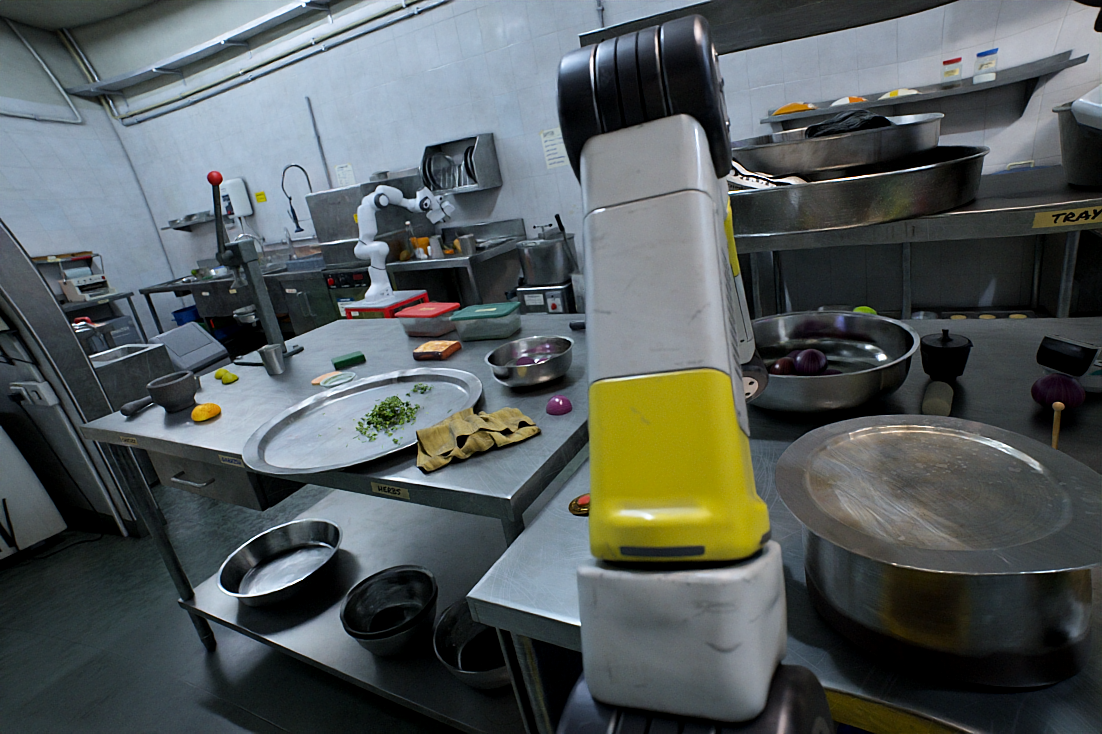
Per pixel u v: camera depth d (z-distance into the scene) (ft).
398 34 14.621
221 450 4.461
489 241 14.804
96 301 19.595
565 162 13.778
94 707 6.294
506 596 2.613
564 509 3.175
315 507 7.918
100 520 9.409
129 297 20.501
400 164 16.059
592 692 0.949
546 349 5.046
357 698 5.631
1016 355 3.972
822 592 2.100
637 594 0.899
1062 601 1.737
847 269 11.781
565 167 13.826
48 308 8.345
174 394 5.506
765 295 12.729
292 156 17.885
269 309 6.716
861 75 10.463
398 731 5.207
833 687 1.909
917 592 1.771
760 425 3.687
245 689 5.965
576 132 1.183
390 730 5.229
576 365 4.909
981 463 2.099
